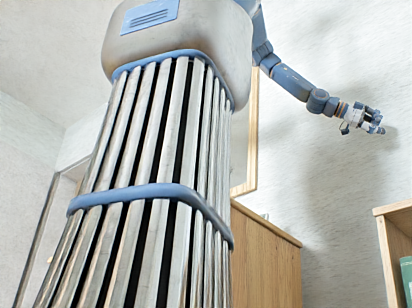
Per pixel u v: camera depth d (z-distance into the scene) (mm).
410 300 1044
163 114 1050
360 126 1563
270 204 1893
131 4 1260
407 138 1598
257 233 1500
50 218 3358
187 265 807
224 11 1188
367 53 1919
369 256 1489
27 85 3494
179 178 920
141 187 893
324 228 1658
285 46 2333
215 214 957
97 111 3622
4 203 3110
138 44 1158
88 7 2847
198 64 1111
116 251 852
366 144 1705
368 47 1931
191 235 894
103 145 1037
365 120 1625
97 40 3063
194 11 1134
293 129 2008
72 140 3694
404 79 1726
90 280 803
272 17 2540
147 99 1070
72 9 2870
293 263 1598
